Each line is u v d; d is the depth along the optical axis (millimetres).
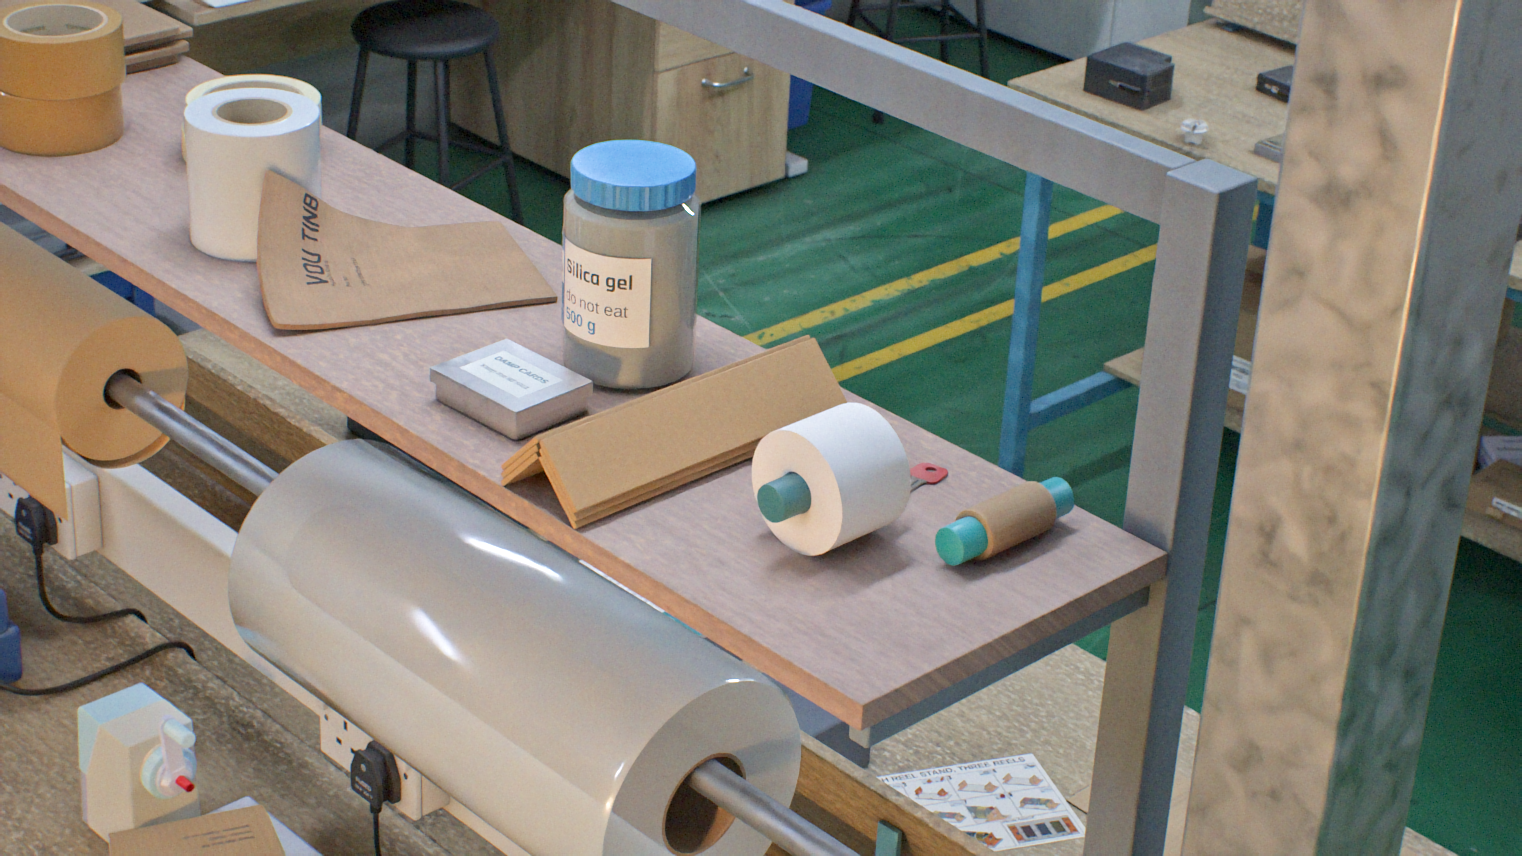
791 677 1560
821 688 1543
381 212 2106
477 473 1741
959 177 6441
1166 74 4609
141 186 2128
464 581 1997
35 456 2416
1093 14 7042
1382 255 1429
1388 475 1474
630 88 5975
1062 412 5062
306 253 1980
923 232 6134
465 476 1752
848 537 1649
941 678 1566
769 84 6151
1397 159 1405
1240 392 4995
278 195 1977
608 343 1833
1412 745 1619
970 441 5232
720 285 5820
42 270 2442
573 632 1934
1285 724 1574
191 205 2016
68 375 2347
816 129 6675
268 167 1979
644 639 1924
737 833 1961
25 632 2850
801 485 1641
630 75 5962
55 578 2950
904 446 1801
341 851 2540
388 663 2002
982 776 2807
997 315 5754
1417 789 4253
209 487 3271
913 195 6327
